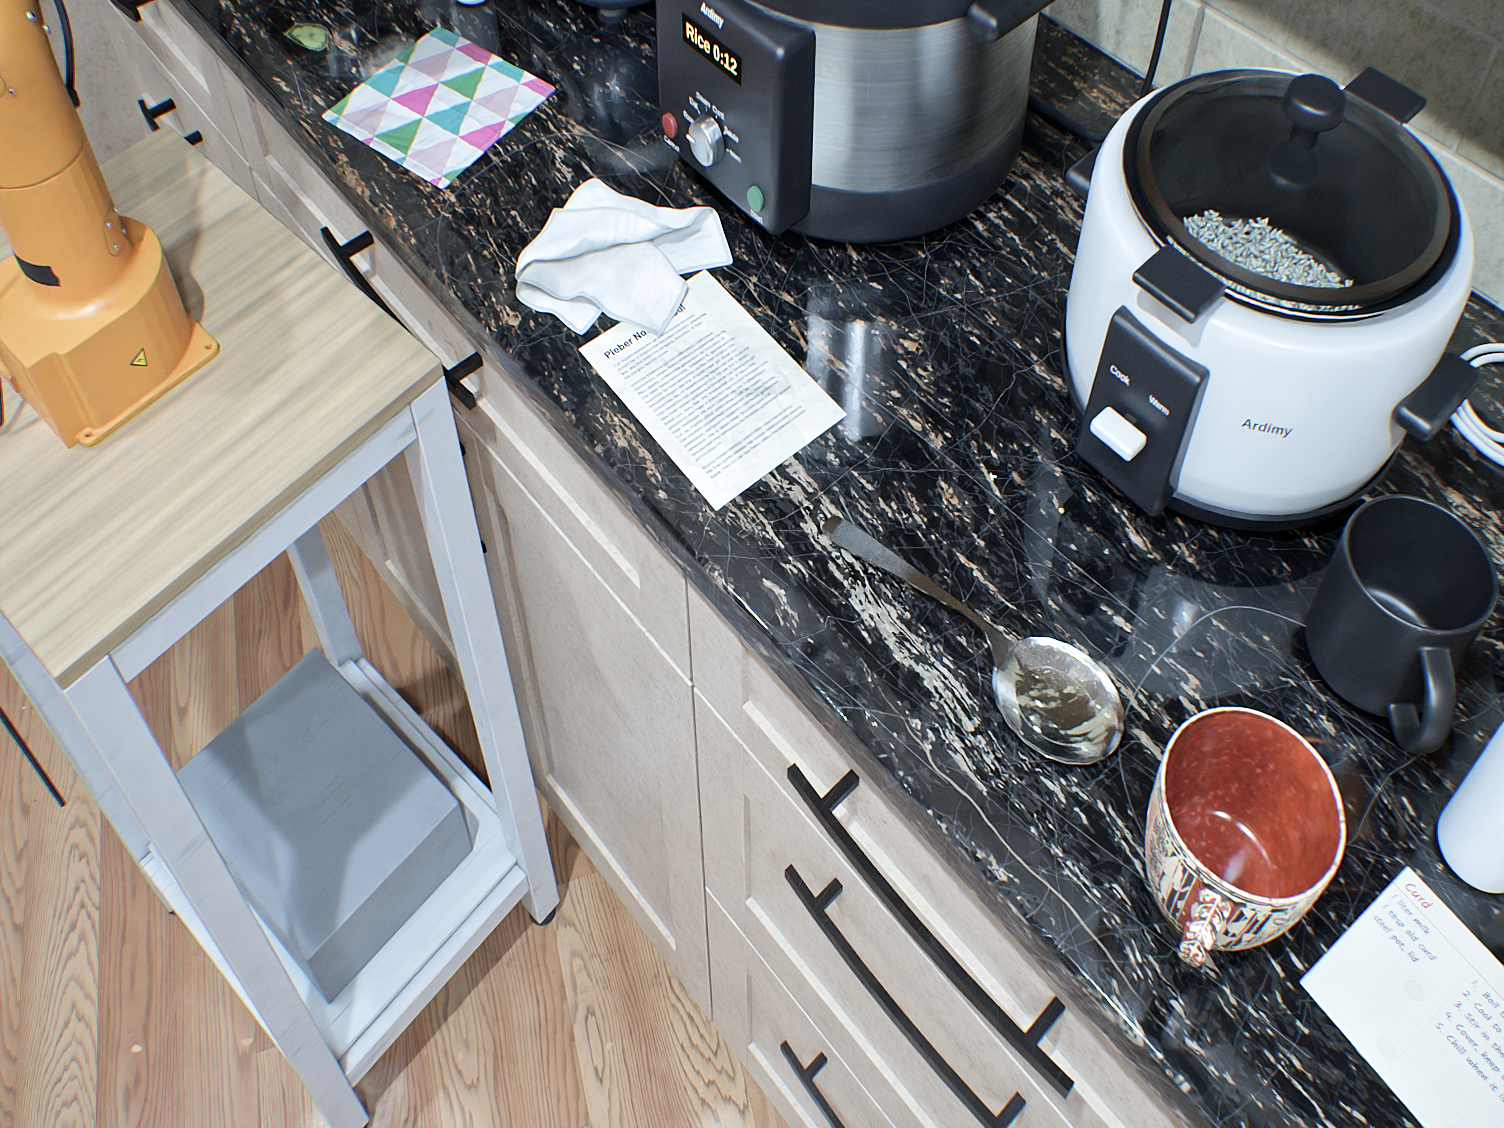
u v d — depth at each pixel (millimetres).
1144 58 1179
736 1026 1445
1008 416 954
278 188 1392
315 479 1024
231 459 1017
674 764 1199
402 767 1561
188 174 1215
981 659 835
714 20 948
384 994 1511
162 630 968
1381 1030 700
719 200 1091
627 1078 1609
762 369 979
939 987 944
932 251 1056
